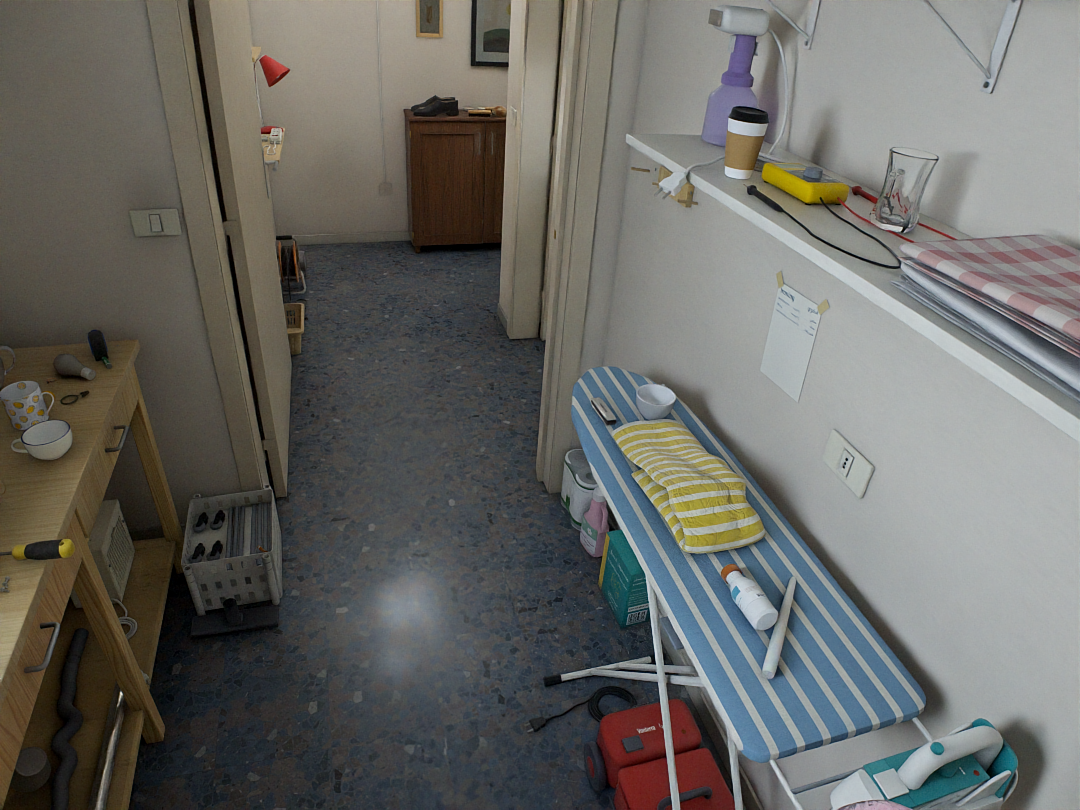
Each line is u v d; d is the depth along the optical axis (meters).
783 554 1.310
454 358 3.632
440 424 3.122
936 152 1.023
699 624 1.156
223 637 2.087
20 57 1.554
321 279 4.370
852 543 1.297
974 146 0.957
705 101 1.654
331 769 1.770
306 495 2.662
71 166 1.711
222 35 1.932
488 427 3.127
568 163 2.148
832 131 1.241
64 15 1.537
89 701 1.710
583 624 2.233
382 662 2.060
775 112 1.397
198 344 2.061
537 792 1.759
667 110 1.846
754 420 1.589
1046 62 0.837
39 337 1.915
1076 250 0.785
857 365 1.242
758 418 1.572
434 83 4.523
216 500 2.322
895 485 1.177
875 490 1.225
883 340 1.174
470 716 1.931
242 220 2.092
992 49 0.909
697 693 1.976
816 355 1.352
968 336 0.683
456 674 2.044
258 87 4.246
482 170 4.627
